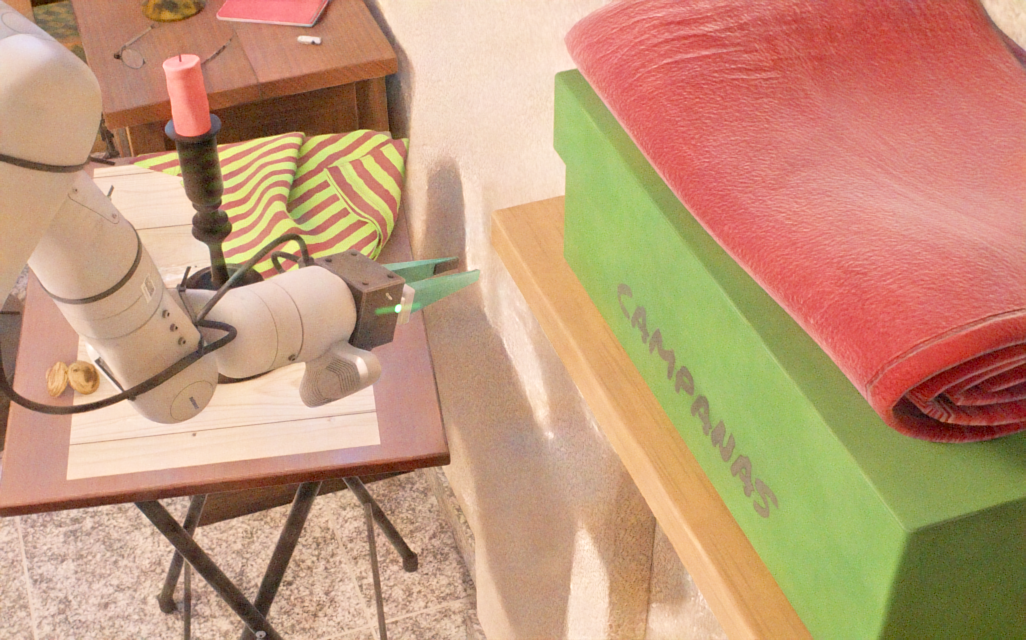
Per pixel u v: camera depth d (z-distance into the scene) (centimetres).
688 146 47.2
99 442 130.3
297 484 222.9
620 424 55.1
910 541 38.8
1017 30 65.5
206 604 211.2
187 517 197.6
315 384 118.2
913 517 39.0
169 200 157.7
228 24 180.2
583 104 54.8
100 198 91.0
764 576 49.2
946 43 51.5
